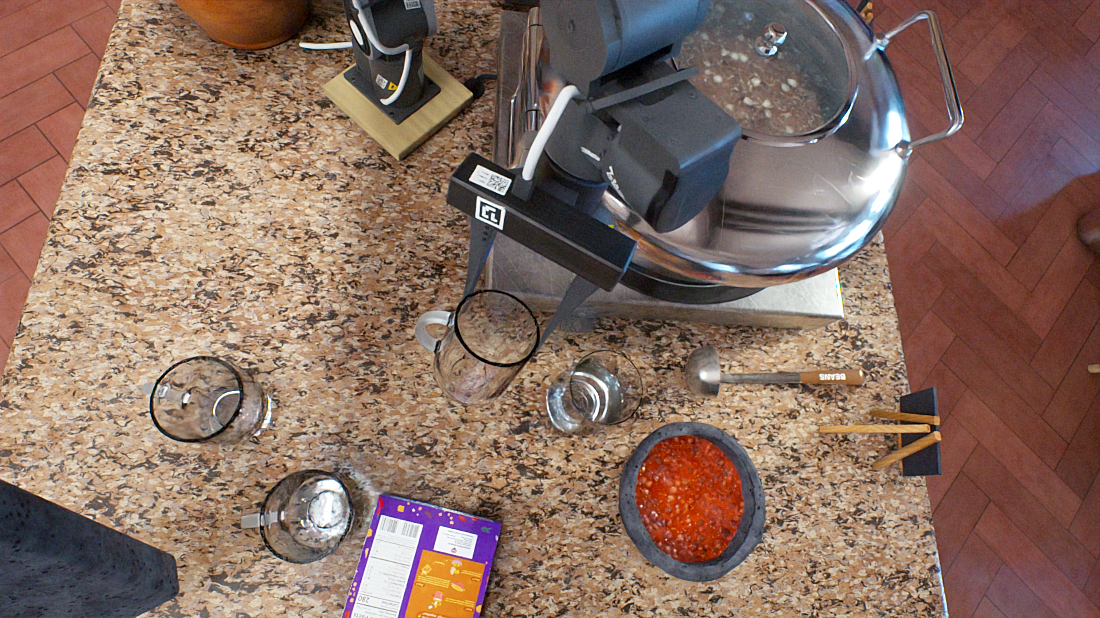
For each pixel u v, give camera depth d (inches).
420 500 24.02
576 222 13.95
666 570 21.47
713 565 21.94
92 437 22.63
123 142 26.47
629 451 26.16
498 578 23.63
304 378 24.70
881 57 23.01
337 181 27.71
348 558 22.91
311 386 24.65
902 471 28.18
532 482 25.02
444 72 29.81
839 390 28.94
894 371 29.82
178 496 22.53
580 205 15.50
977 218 81.20
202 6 25.73
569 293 18.03
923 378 71.68
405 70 25.61
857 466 27.86
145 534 21.95
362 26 22.88
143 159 26.39
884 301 31.04
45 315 23.67
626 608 24.12
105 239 25.02
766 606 25.12
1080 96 93.08
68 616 14.82
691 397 27.47
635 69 13.24
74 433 22.56
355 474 23.89
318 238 26.69
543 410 26.06
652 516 22.77
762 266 20.45
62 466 22.15
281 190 27.08
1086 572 67.49
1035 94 91.28
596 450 25.92
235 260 25.72
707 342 28.48
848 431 26.77
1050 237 82.54
